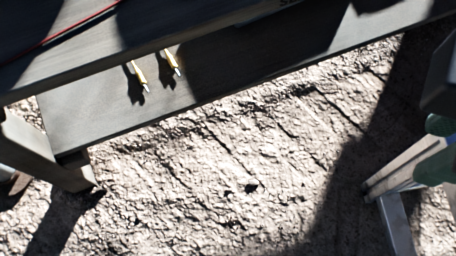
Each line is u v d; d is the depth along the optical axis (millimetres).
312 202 1098
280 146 1130
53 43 531
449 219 1079
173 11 535
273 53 915
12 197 1124
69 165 911
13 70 525
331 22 925
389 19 922
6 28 537
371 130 1131
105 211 1109
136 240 1092
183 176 1121
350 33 919
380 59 1169
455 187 615
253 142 1134
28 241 1100
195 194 1111
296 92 1158
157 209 1106
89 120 898
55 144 890
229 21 546
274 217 1093
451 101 232
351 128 1133
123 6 538
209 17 531
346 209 1092
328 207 1094
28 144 783
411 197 1093
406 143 1121
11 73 525
